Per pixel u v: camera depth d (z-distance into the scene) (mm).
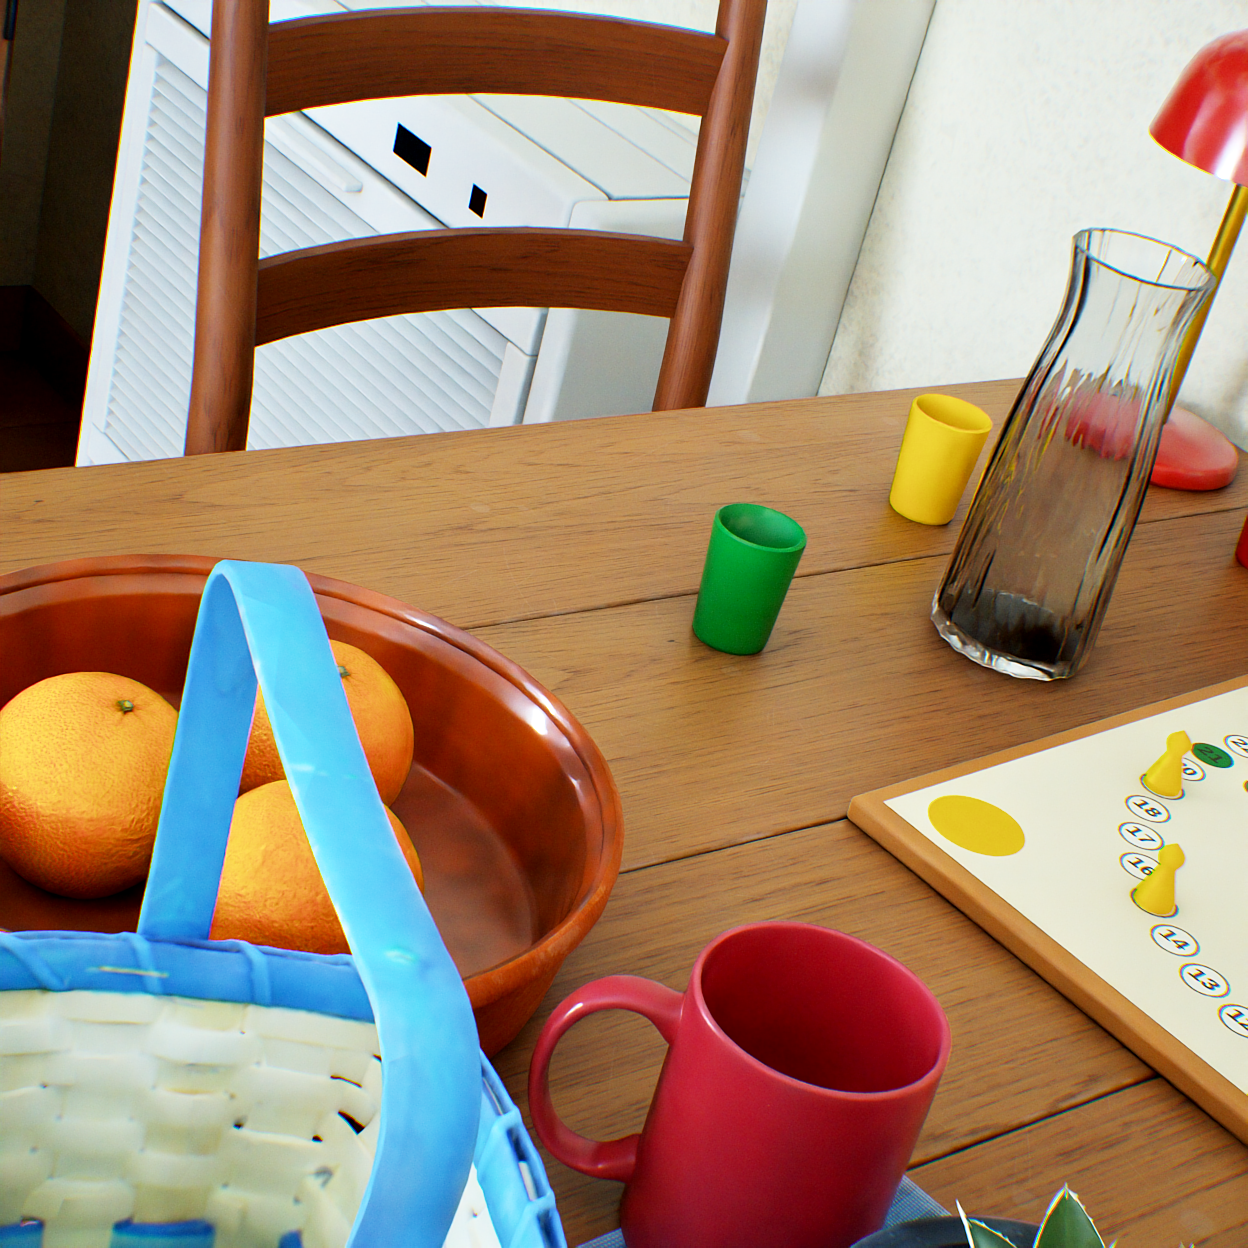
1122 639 1188
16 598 871
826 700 1063
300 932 748
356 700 833
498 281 1456
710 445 1272
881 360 1716
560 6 1965
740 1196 692
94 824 771
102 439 2284
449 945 833
